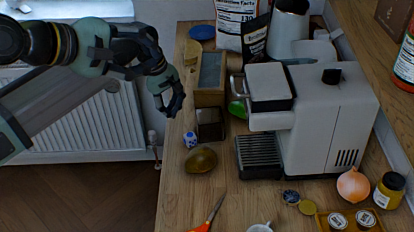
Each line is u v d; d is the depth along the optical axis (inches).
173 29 70.03
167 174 43.40
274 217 38.88
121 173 90.22
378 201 38.90
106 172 90.64
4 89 28.27
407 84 24.16
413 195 38.79
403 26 27.66
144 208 82.95
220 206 40.05
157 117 84.35
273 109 35.24
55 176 90.47
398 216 38.53
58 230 80.10
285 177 41.36
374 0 33.67
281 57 55.88
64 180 89.49
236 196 40.87
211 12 67.84
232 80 36.66
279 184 41.79
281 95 34.39
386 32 29.75
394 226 37.76
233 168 43.64
